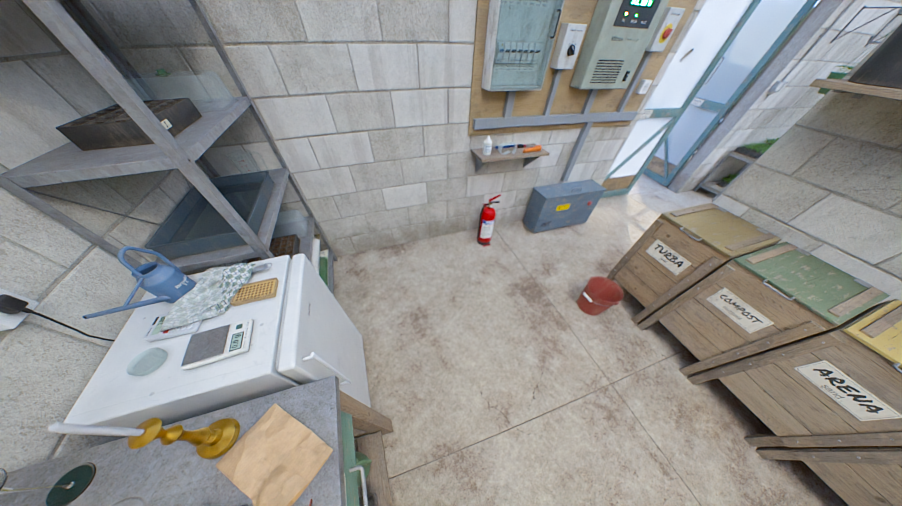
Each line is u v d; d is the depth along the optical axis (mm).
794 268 1055
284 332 676
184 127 748
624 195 3042
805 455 1013
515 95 1519
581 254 2223
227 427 491
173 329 648
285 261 865
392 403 1334
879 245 988
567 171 2150
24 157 576
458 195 2034
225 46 980
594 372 1476
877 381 803
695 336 1348
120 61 887
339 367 961
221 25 933
